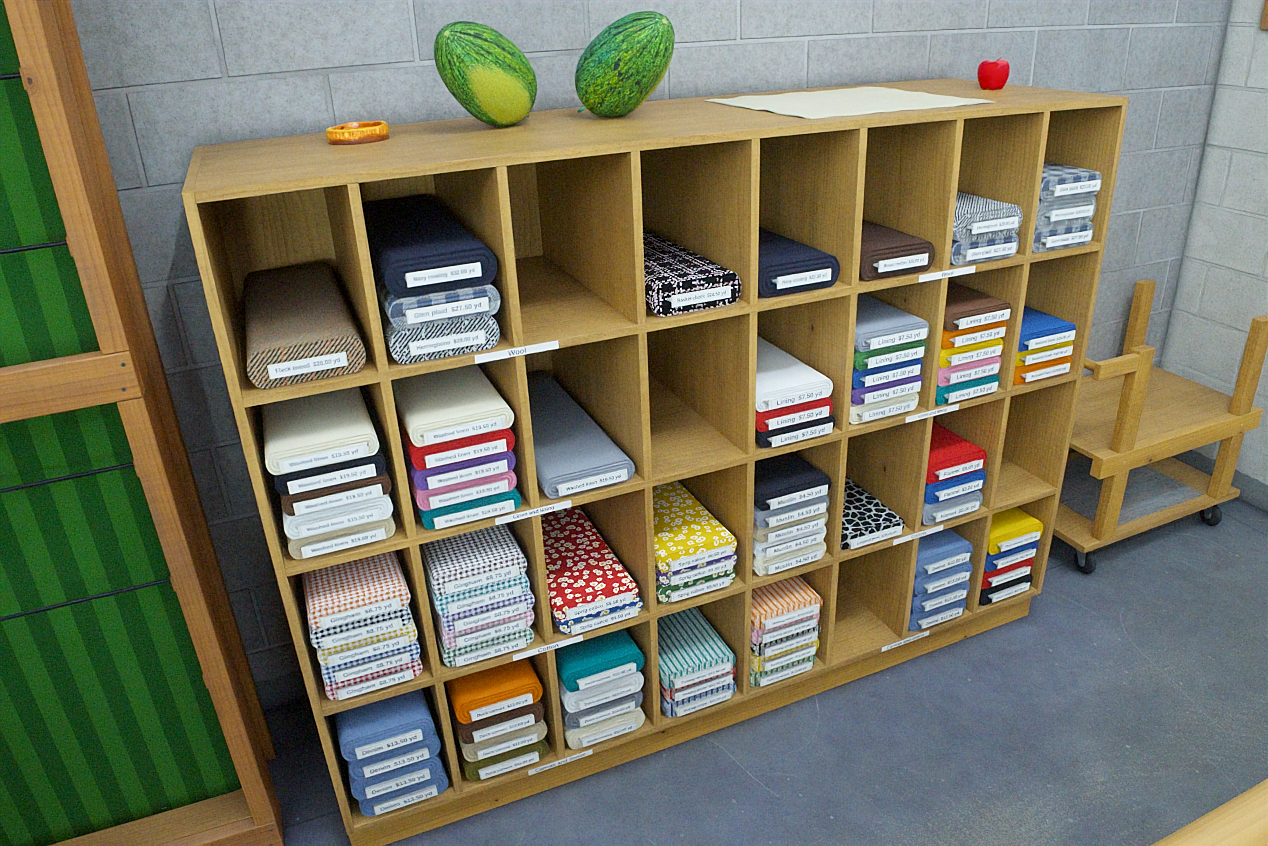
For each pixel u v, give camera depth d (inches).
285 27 72.06
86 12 66.13
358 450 62.81
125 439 65.64
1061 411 93.43
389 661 70.67
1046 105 75.53
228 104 72.60
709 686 86.33
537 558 72.63
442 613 71.54
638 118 74.14
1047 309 92.41
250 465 60.34
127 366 59.04
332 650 68.97
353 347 60.95
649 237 81.41
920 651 99.40
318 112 75.59
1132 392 100.09
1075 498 118.05
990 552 96.36
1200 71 114.49
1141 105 112.54
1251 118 113.03
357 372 61.65
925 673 97.05
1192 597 106.30
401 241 64.23
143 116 70.44
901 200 81.11
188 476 75.20
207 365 79.99
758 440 77.99
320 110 75.59
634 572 81.34
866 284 75.17
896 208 82.00
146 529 68.79
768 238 79.47
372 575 71.00
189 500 76.00
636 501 76.77
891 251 75.56
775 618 85.91
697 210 76.52
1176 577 110.10
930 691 94.49
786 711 92.92
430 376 72.93
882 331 78.36
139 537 68.80
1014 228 80.11
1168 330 131.63
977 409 91.46
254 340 60.50
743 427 76.85
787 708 93.31
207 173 58.85
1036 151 77.49
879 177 83.32
